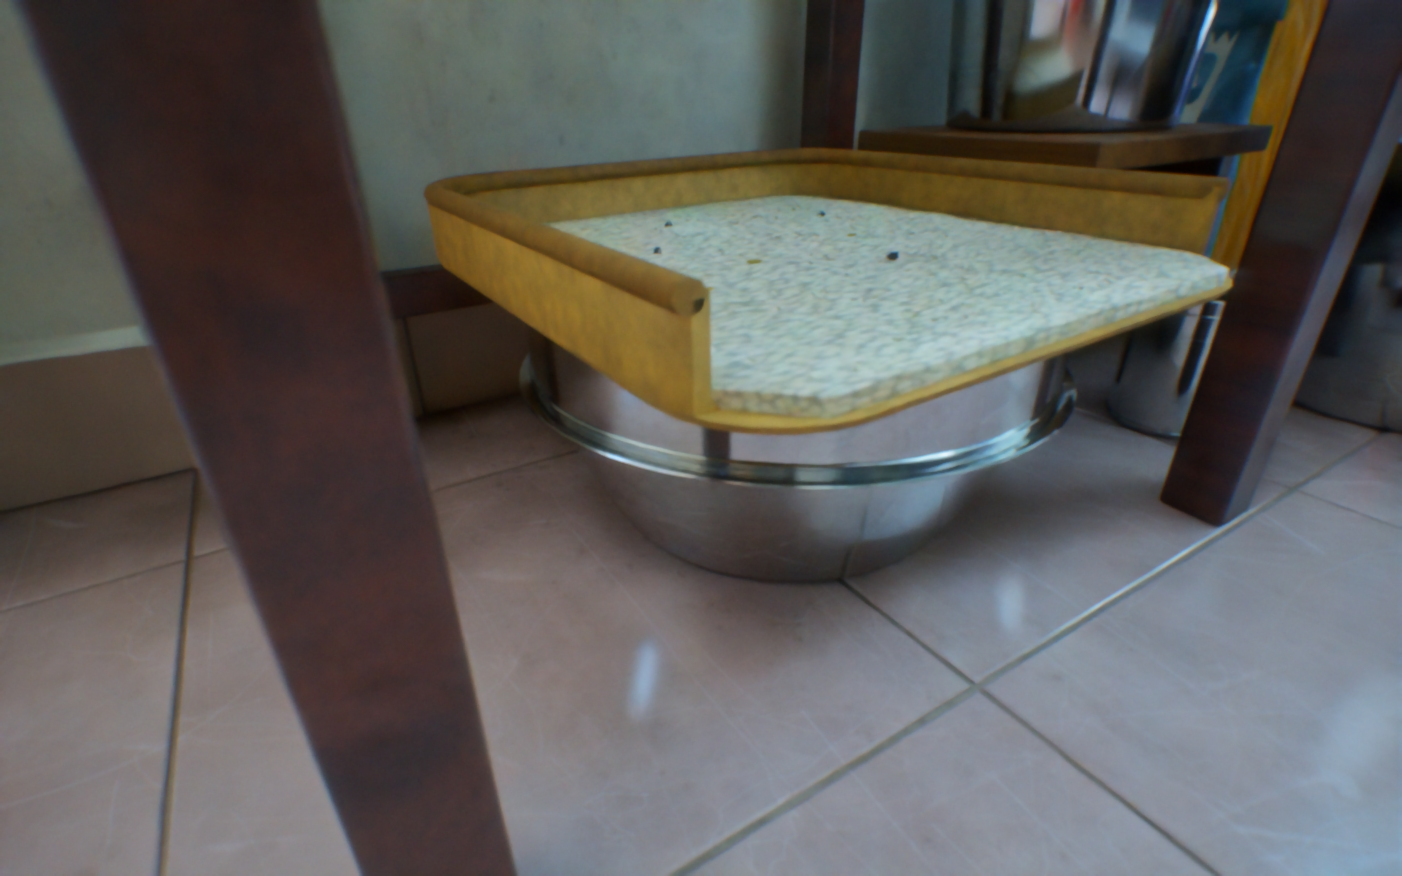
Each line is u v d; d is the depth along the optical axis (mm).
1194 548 392
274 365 116
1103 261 344
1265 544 392
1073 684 305
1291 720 285
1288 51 808
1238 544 393
